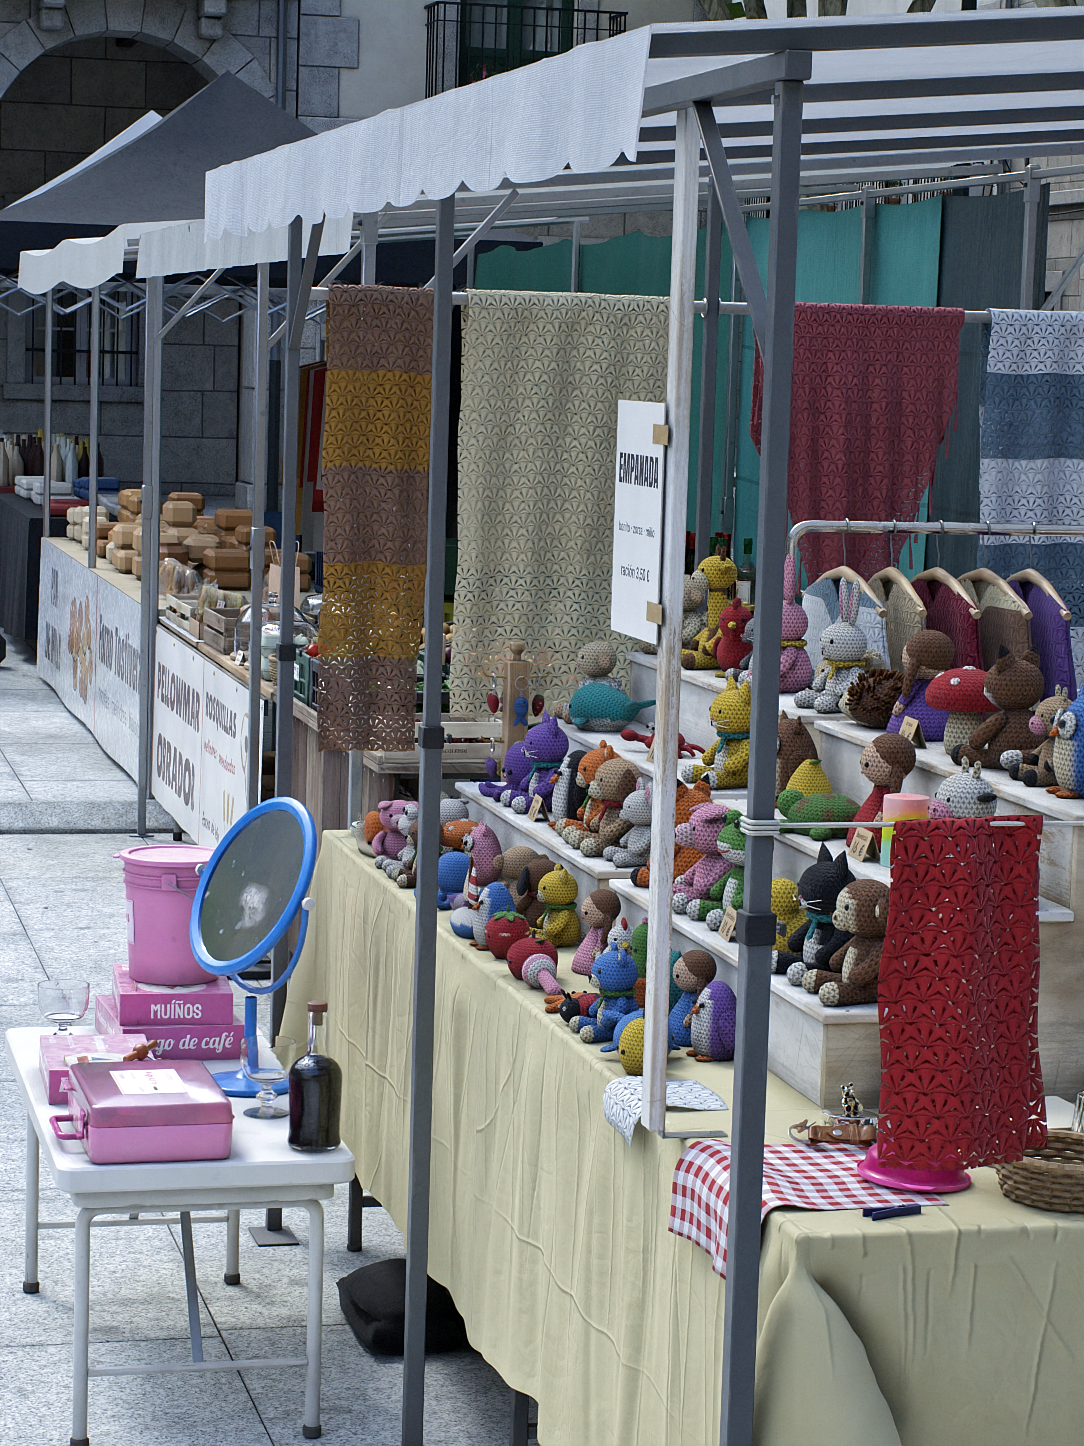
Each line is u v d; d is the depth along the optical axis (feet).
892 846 11.471
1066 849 13.859
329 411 20.869
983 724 15.126
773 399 11.102
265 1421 17.710
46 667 51.578
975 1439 11.925
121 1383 18.271
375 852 19.624
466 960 16.915
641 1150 13.612
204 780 33.973
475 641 21.267
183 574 39.799
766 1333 11.658
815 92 14.487
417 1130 16.858
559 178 25.007
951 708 15.538
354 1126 19.828
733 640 19.095
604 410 21.298
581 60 11.533
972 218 32.371
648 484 12.920
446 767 25.362
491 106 12.907
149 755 39.336
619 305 21.265
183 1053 19.232
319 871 21.043
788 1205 12.054
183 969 19.434
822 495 21.812
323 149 16.599
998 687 15.101
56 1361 18.627
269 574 37.517
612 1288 14.095
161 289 38.684
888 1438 11.580
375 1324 18.930
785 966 14.352
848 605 17.528
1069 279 29.666
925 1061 11.674
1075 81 14.789
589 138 11.398
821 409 21.711
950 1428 11.903
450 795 32.886
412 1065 16.880
